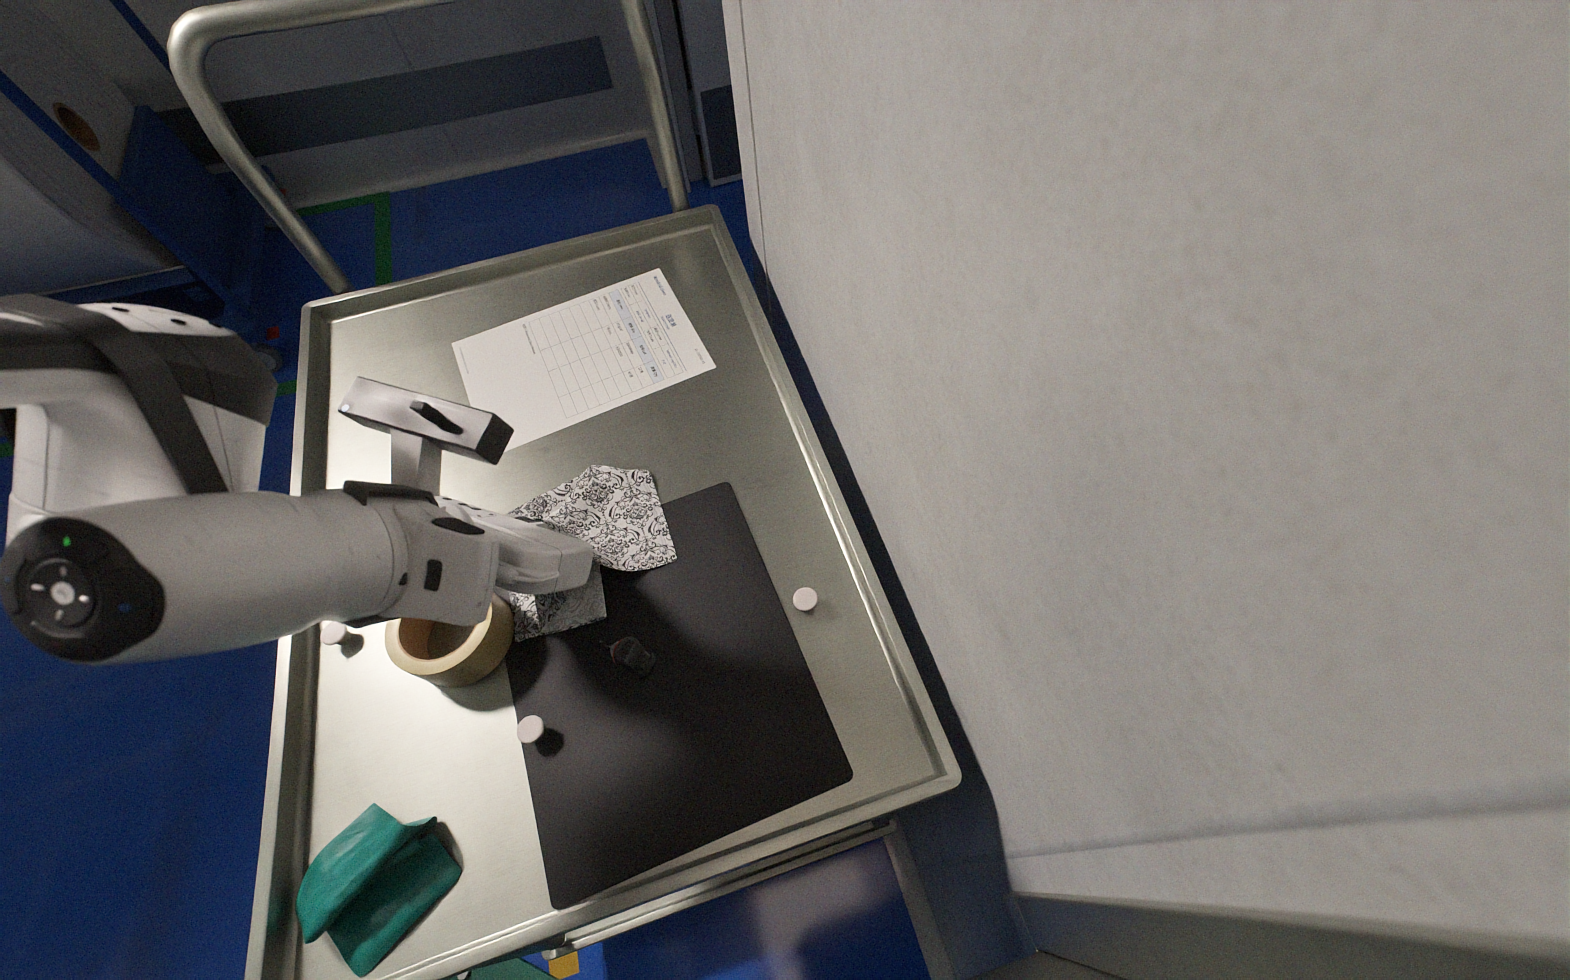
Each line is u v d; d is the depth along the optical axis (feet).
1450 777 0.555
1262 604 0.687
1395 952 0.610
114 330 1.102
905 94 1.151
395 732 2.027
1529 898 0.529
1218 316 0.638
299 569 1.181
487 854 1.847
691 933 3.724
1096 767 1.167
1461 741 0.537
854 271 1.722
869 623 2.126
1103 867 1.260
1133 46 0.651
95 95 5.445
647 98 2.690
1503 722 0.504
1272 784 0.752
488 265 2.958
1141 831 1.071
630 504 2.382
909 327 1.451
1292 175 0.534
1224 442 0.675
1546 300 0.414
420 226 6.980
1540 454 0.436
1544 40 0.388
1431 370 0.479
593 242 3.025
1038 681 1.310
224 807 4.193
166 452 1.171
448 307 2.950
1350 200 0.499
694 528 2.321
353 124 6.767
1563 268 0.403
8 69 4.738
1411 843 0.608
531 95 6.993
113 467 1.161
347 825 1.904
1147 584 0.869
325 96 6.520
